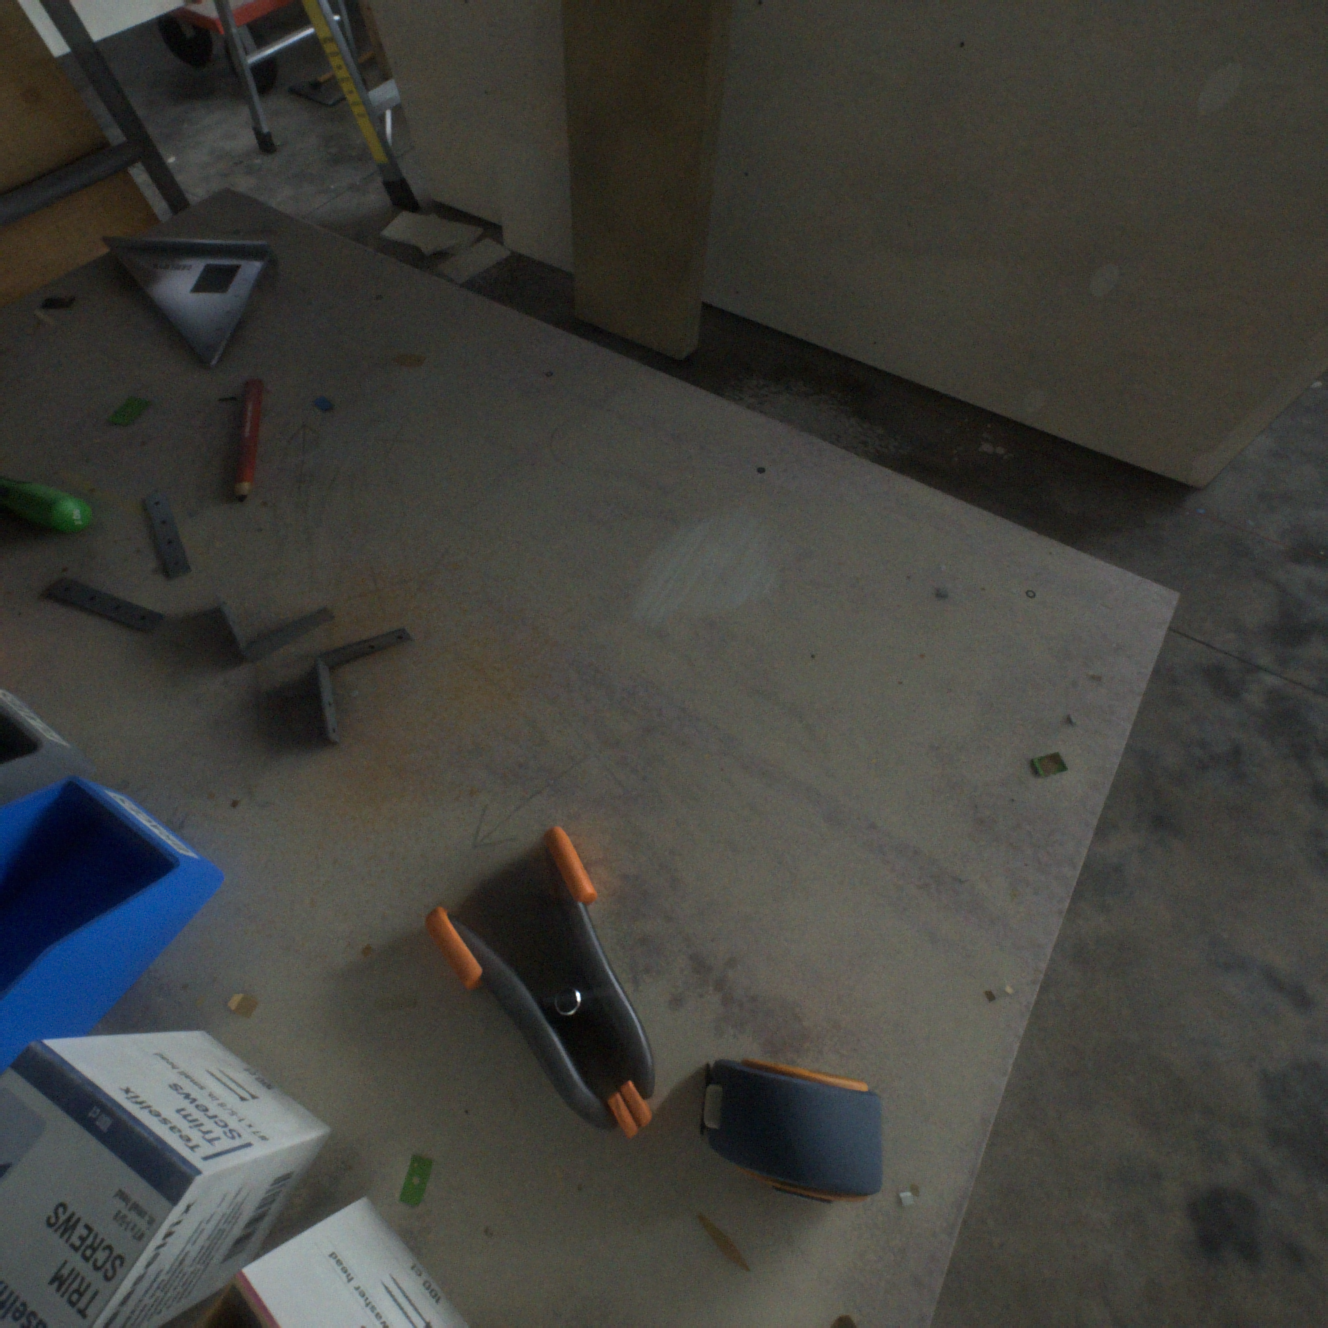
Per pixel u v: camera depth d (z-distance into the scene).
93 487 0.595
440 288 0.721
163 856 0.429
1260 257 1.198
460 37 1.768
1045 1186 0.958
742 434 0.597
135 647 0.512
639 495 0.566
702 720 0.465
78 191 1.015
